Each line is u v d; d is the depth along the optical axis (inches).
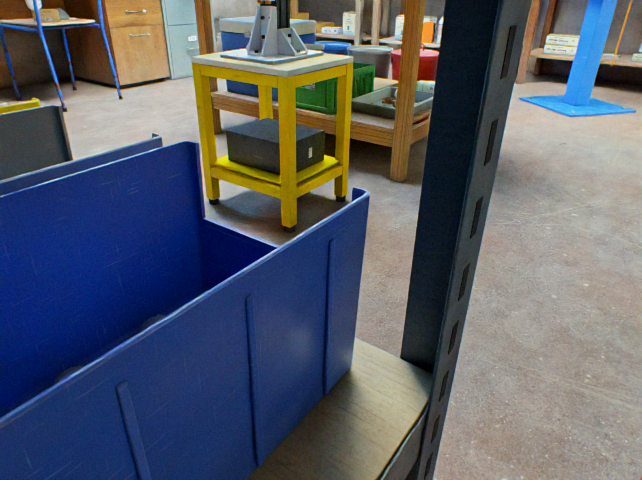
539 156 82.53
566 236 57.14
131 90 124.72
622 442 31.83
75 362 11.98
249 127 60.93
